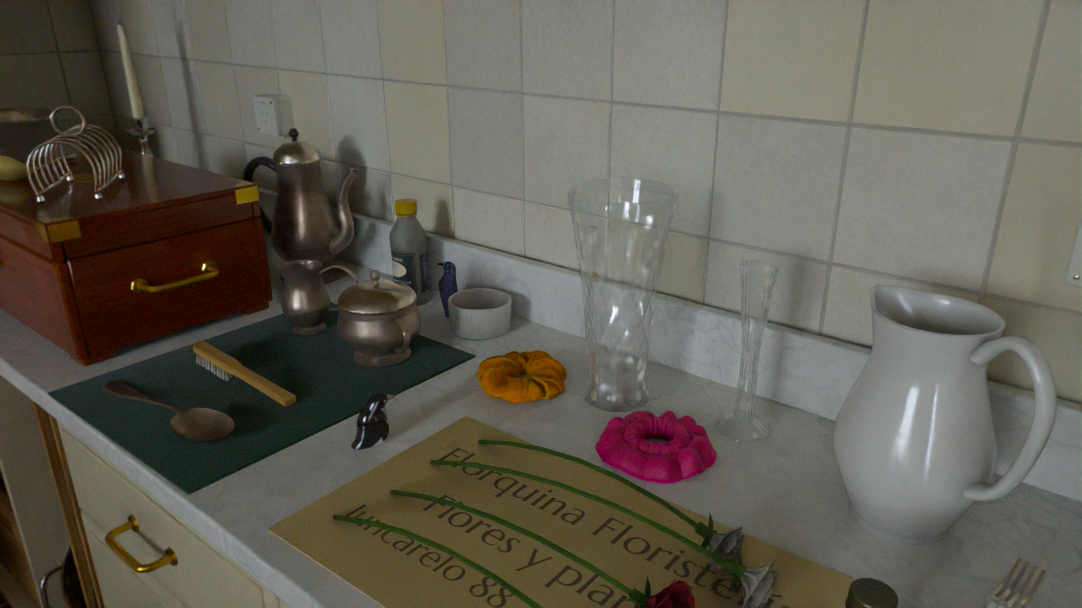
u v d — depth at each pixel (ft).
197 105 5.541
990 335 2.037
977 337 2.026
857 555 2.249
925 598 2.093
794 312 3.025
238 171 5.440
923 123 2.547
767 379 3.068
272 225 4.296
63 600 5.071
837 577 2.161
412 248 3.913
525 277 3.773
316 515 2.431
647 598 1.940
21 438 4.649
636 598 1.931
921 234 2.646
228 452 2.758
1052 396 1.913
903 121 2.583
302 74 4.643
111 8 5.950
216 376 3.303
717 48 2.925
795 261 2.963
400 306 3.258
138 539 3.037
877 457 2.185
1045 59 2.295
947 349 2.047
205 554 2.609
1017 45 2.328
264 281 3.950
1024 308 2.512
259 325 3.803
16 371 3.393
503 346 3.578
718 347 3.173
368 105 4.330
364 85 4.304
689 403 3.073
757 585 1.951
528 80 3.550
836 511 2.437
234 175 5.490
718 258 3.174
